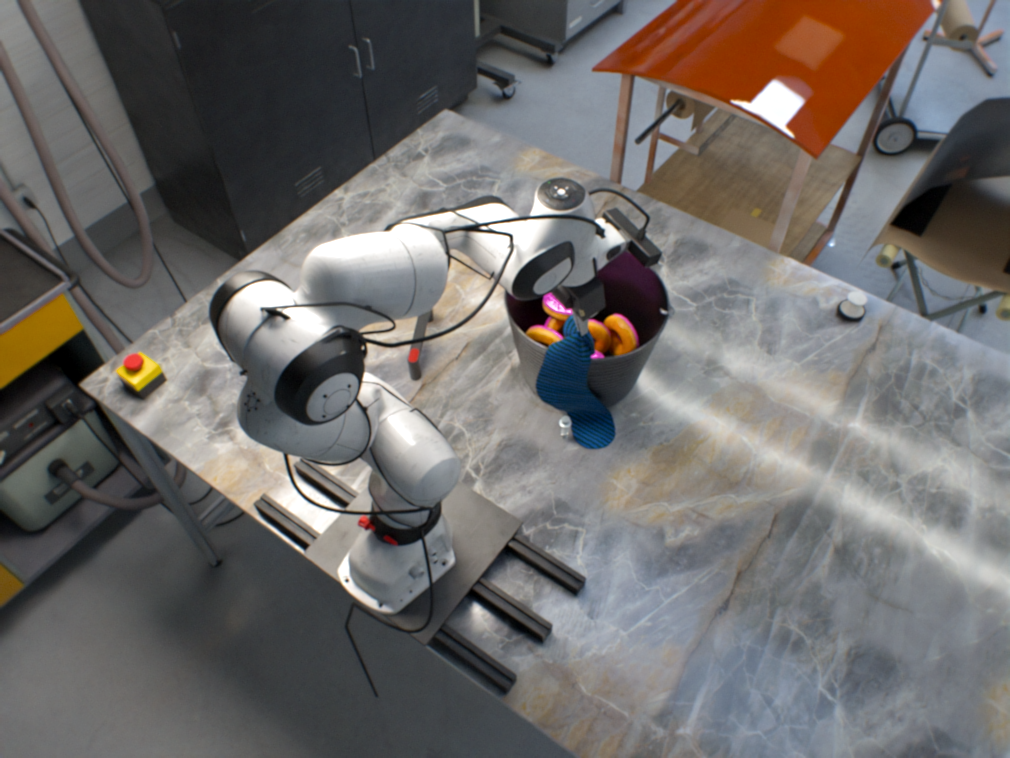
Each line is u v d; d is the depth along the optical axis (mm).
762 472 1632
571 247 1154
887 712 1340
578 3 4126
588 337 1483
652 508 1579
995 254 2508
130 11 2523
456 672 2273
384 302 935
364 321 939
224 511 2363
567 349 1501
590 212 1149
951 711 1341
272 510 1536
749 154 2916
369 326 1869
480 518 1522
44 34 1979
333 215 2109
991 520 1567
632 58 2170
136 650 2299
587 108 3992
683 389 1762
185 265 3281
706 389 1763
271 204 3167
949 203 2652
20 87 1973
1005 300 2371
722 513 1574
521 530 1548
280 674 2263
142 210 2429
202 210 3181
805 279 1977
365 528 1363
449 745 2151
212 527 2342
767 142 2963
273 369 877
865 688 1365
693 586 1479
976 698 1354
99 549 2494
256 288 927
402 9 3246
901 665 1389
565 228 1133
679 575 1492
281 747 2142
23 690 2222
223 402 1730
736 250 2039
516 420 1707
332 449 1043
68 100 2884
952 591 1475
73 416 2191
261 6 2679
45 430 2157
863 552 1523
